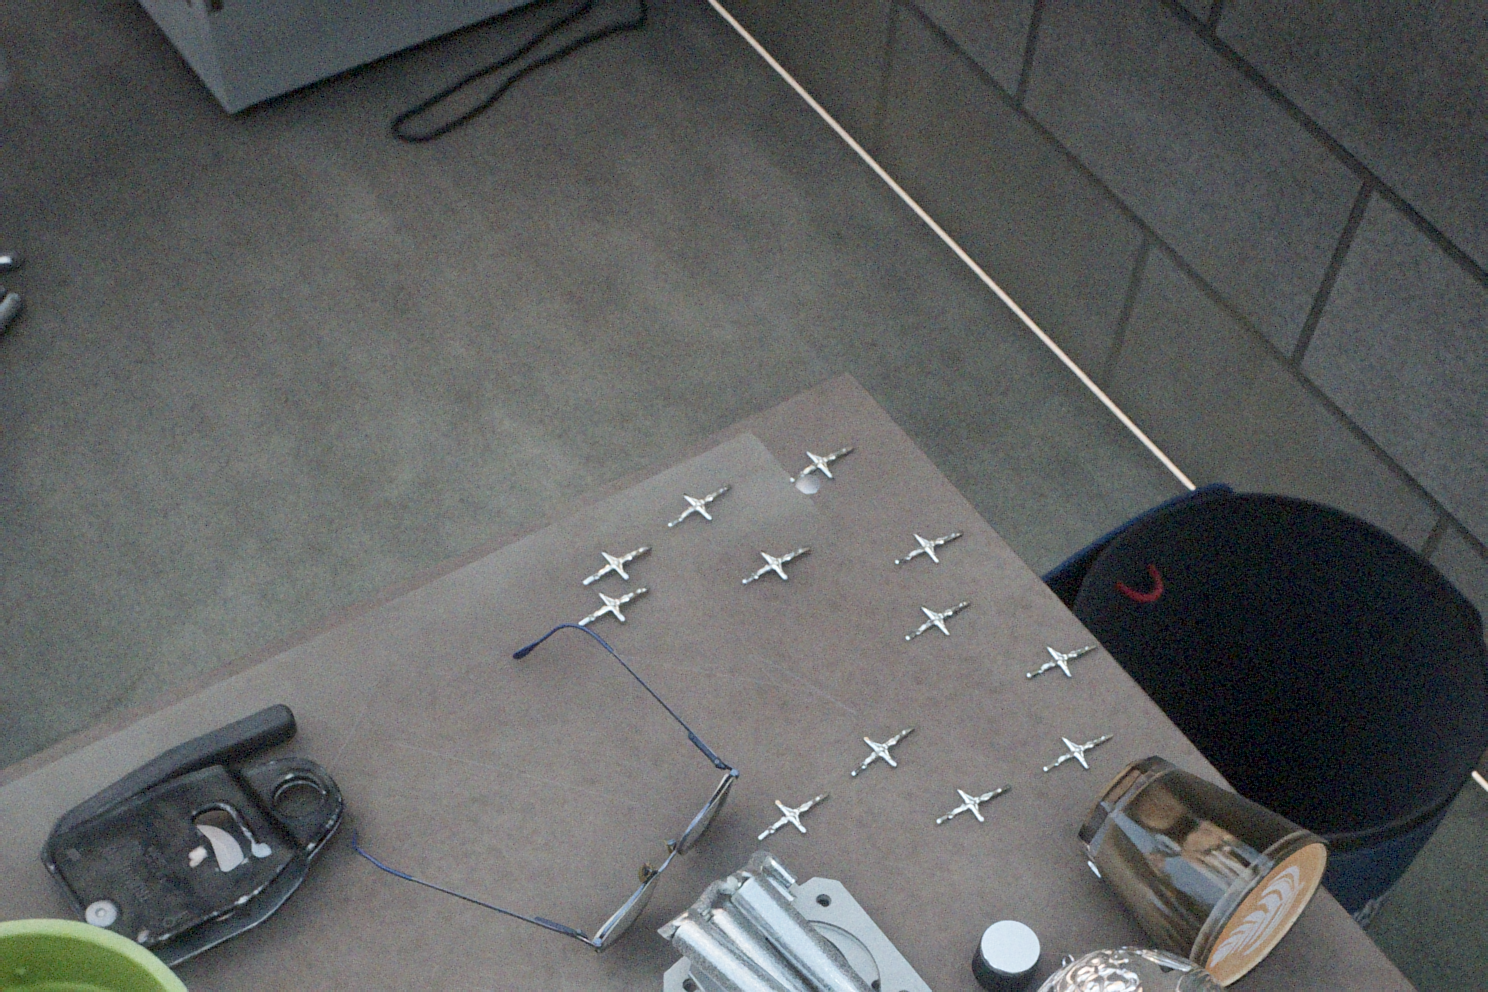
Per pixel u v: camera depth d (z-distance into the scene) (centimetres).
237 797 71.8
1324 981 73.8
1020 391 186.0
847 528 82.9
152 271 185.5
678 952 72.4
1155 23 155.2
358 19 194.9
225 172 192.7
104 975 59.8
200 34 189.0
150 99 197.0
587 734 76.8
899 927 73.6
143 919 69.0
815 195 197.2
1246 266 160.4
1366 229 147.1
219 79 191.2
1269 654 148.0
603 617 79.7
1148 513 132.1
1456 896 161.7
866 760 76.9
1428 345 147.7
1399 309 148.4
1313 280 154.6
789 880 72.4
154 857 70.3
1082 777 77.5
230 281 185.6
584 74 203.6
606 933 69.7
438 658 78.1
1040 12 166.3
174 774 72.8
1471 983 157.7
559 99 201.4
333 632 78.3
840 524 83.0
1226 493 133.5
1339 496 164.9
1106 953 65.3
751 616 80.2
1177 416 178.3
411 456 176.6
